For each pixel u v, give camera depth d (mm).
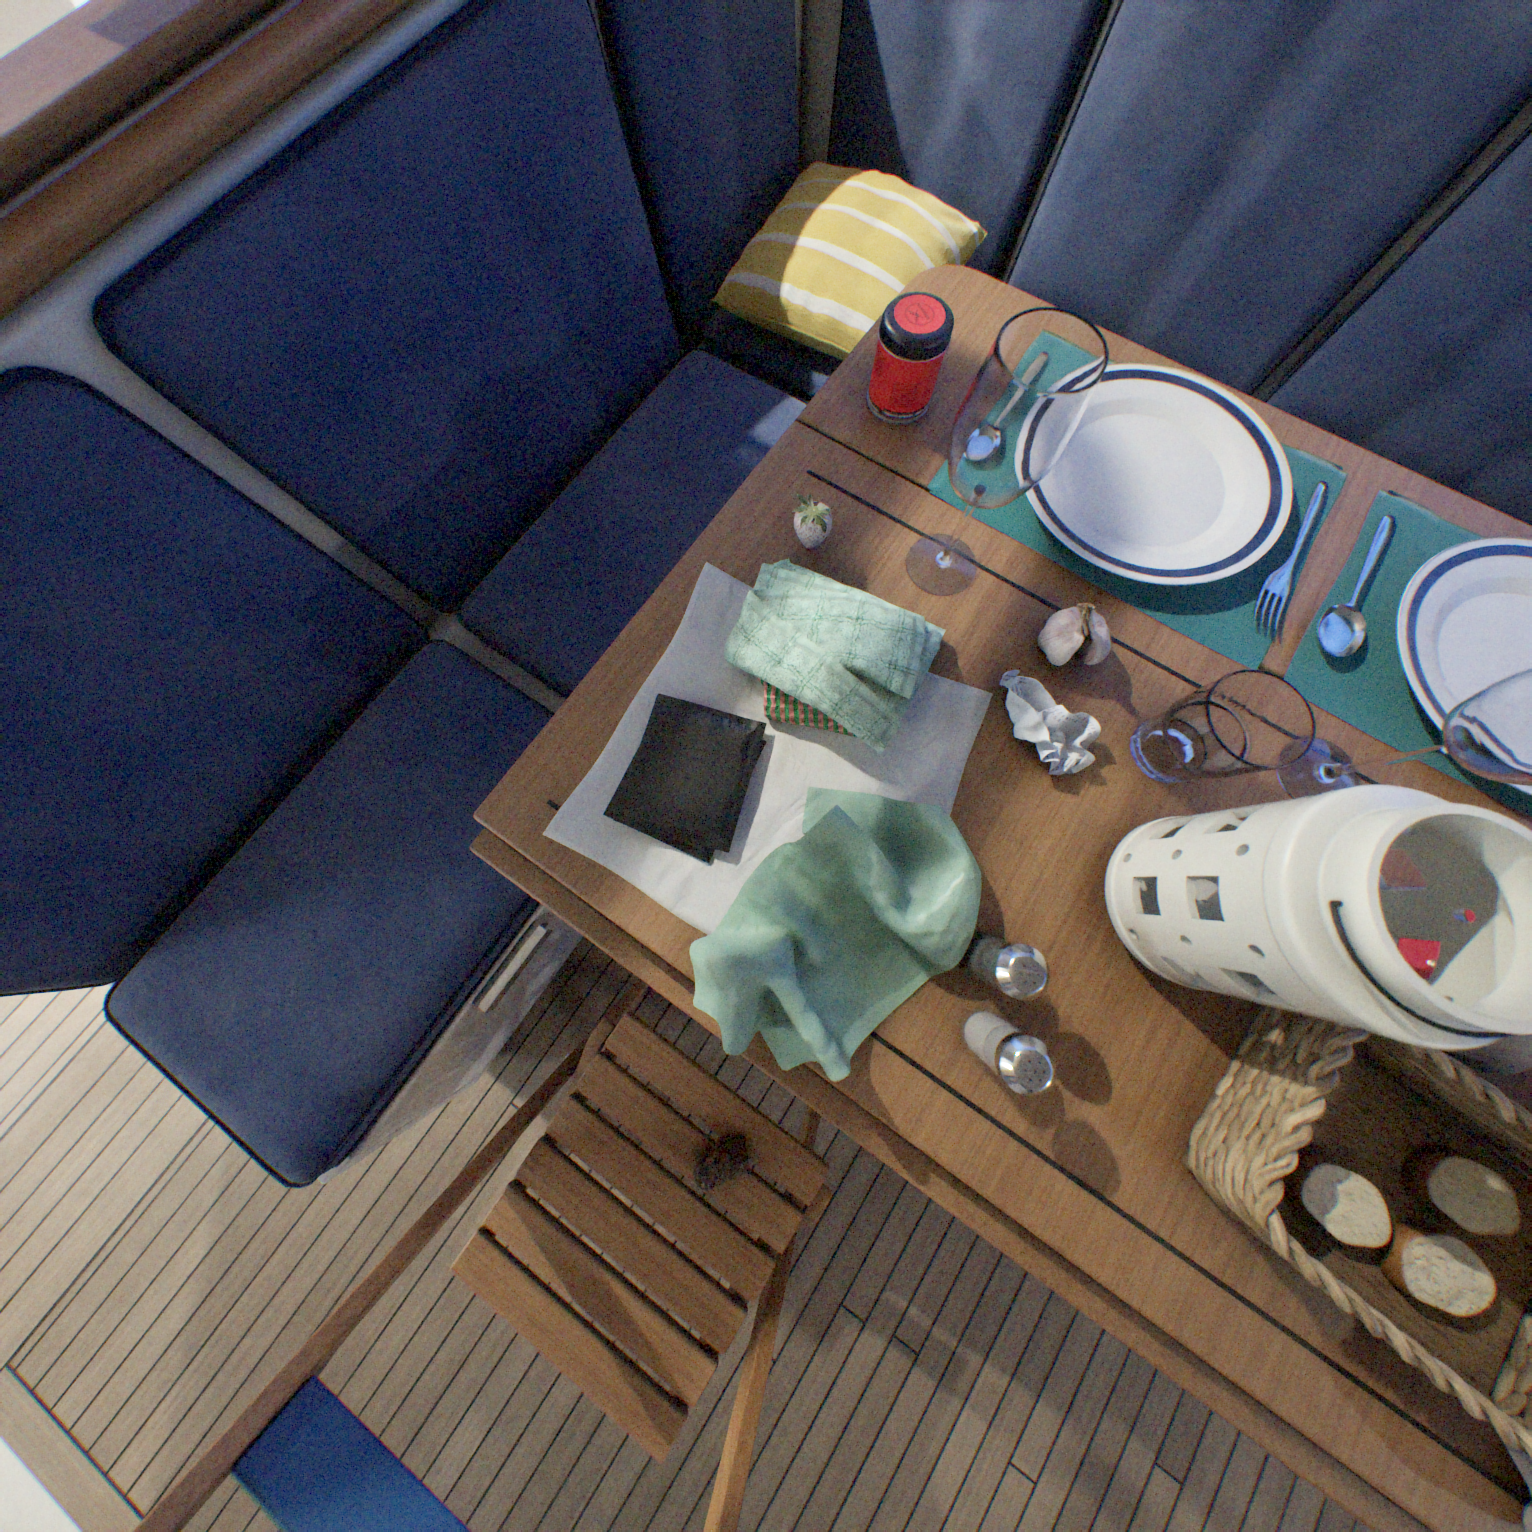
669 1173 632
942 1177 396
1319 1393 337
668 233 805
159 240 452
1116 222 796
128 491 488
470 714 739
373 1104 642
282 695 685
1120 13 663
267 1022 642
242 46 454
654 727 432
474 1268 608
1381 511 492
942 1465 904
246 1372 946
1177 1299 350
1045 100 748
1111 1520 884
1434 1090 355
